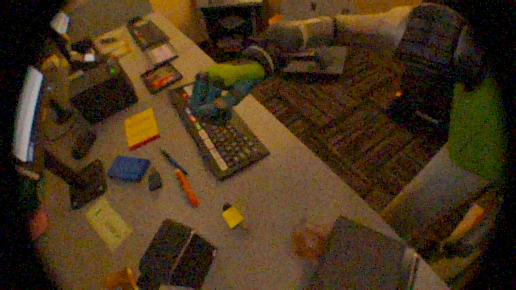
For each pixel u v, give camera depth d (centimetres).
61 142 70.2
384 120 181.4
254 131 62.9
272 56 33.8
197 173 56.5
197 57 90.9
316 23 47.5
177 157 60.3
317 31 45.6
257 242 44.9
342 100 200.3
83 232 49.5
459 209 130.2
